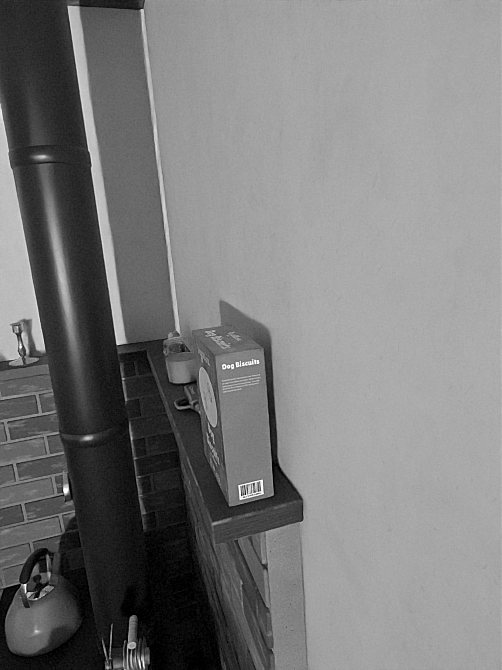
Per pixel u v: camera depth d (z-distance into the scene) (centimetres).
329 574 57.5
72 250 92.6
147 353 146.1
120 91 144.2
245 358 58.3
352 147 38.9
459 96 27.0
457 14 26.3
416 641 40.0
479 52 25.2
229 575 96.2
